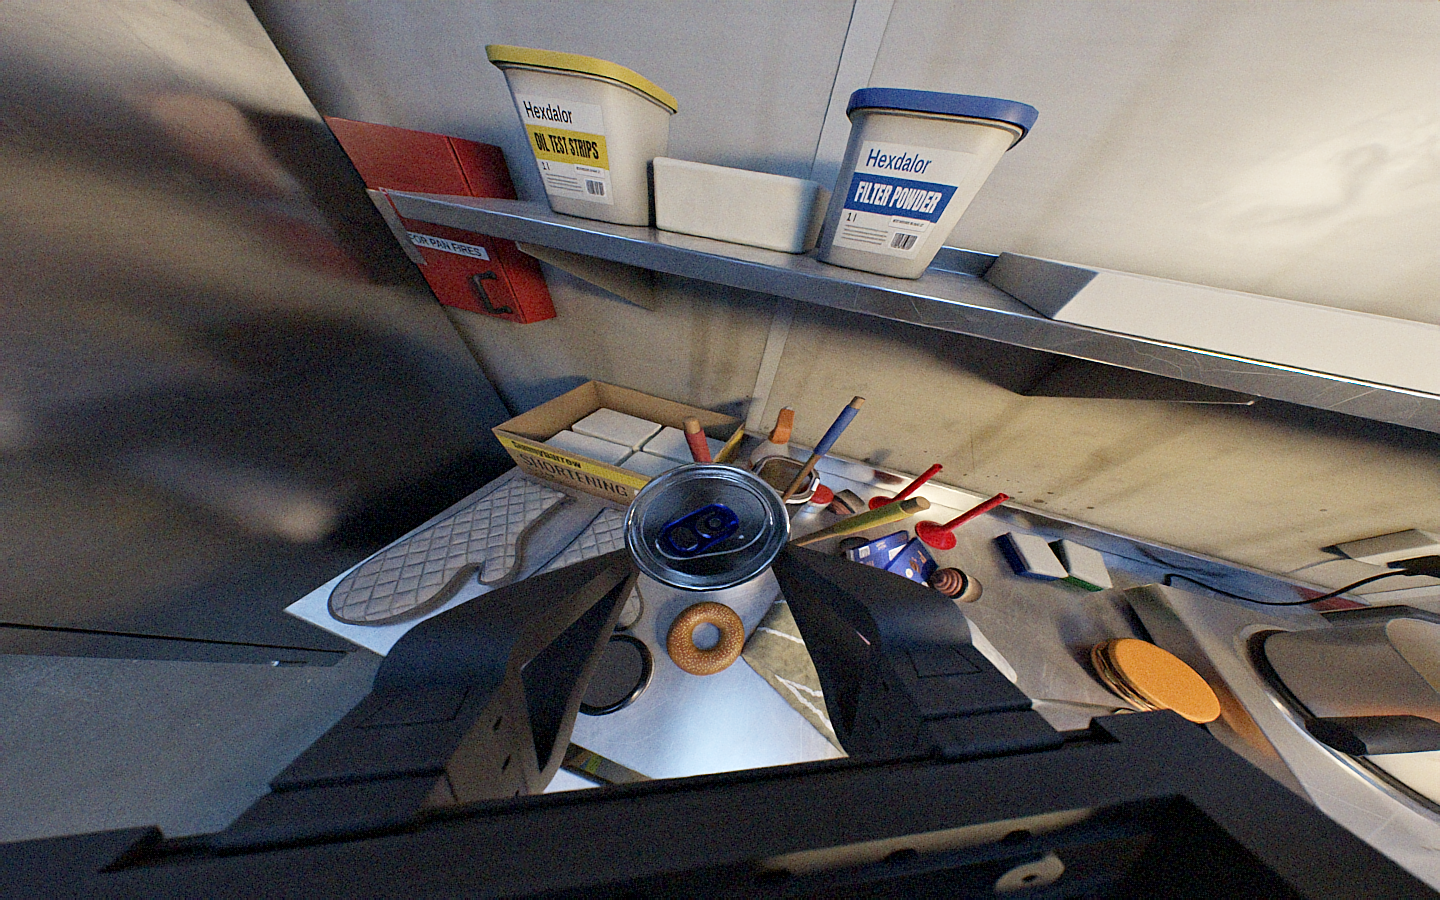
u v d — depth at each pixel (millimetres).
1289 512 506
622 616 421
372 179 467
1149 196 310
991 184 336
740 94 342
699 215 308
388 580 418
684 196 299
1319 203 285
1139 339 204
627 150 273
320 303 547
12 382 366
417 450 795
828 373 569
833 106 327
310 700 879
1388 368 180
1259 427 430
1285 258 314
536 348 759
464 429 881
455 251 521
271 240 477
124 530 474
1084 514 636
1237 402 239
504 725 52
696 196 296
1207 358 201
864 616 65
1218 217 307
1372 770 353
